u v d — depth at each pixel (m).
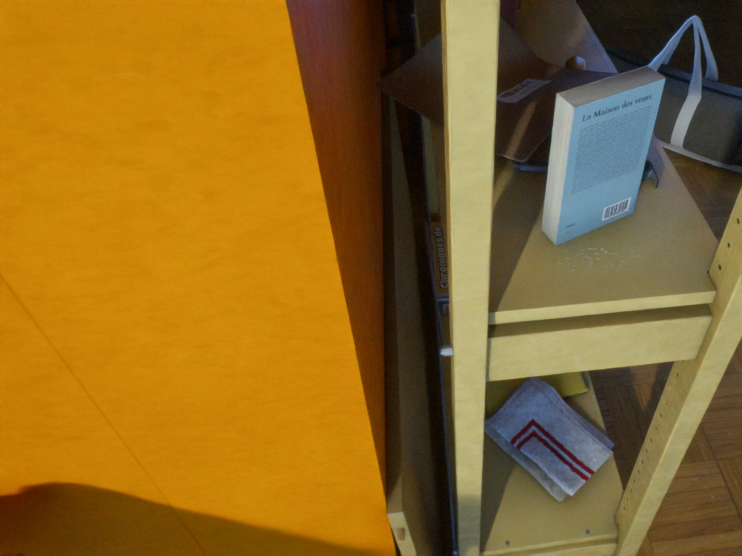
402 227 1.056
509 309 0.591
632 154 0.630
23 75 0.266
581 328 0.611
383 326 0.738
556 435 1.115
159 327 0.383
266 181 0.321
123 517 0.536
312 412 0.468
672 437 0.763
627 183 0.656
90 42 0.261
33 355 0.384
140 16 0.257
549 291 0.609
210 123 0.294
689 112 1.926
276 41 0.272
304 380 0.440
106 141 0.293
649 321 0.619
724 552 1.101
